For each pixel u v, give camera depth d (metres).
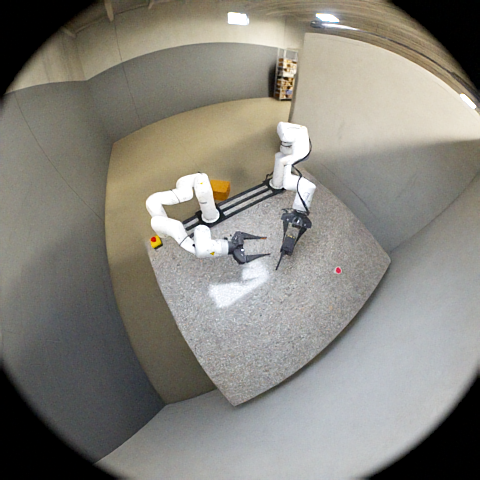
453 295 0.204
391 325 0.526
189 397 1.047
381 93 0.684
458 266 0.246
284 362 0.665
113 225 2.152
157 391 1.032
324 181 2.132
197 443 0.294
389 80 0.501
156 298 1.636
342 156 1.622
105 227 2.134
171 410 0.790
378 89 0.679
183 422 0.553
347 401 0.291
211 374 0.630
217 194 2.240
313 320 0.779
